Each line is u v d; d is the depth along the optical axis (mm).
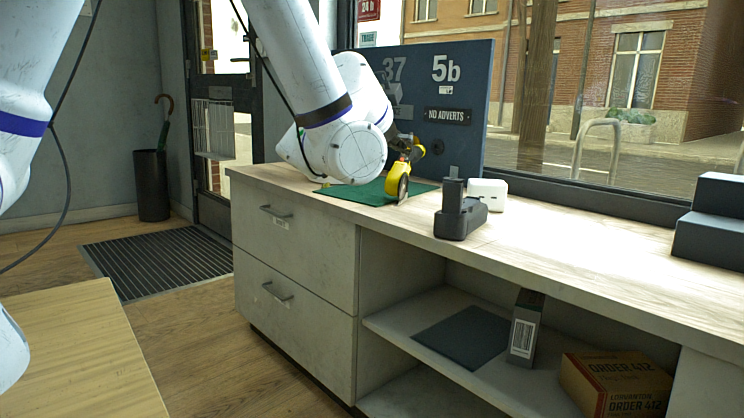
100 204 2941
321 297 1202
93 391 475
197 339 1604
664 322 567
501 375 910
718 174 861
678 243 786
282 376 1415
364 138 640
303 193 1172
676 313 580
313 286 1215
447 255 823
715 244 746
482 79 1204
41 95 608
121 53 2851
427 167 1394
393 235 925
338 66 779
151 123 3059
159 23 2917
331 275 1142
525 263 735
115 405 455
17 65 557
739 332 537
